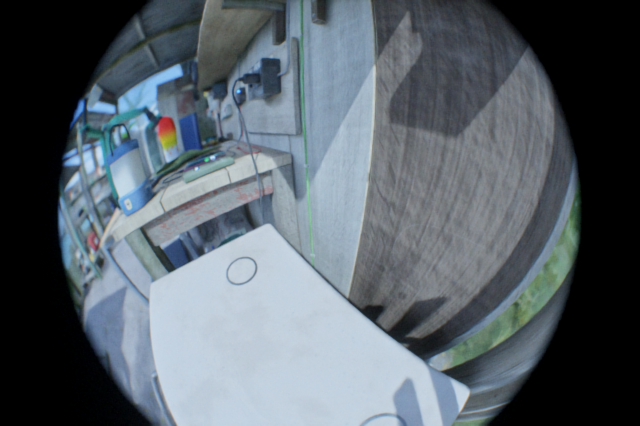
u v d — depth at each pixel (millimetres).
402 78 156
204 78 597
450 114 130
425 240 224
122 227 159
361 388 125
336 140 299
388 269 313
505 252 109
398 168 223
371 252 338
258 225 1226
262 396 112
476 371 86
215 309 216
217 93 761
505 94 55
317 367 156
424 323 265
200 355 139
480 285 149
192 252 807
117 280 648
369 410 95
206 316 200
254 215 1215
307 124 345
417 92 151
